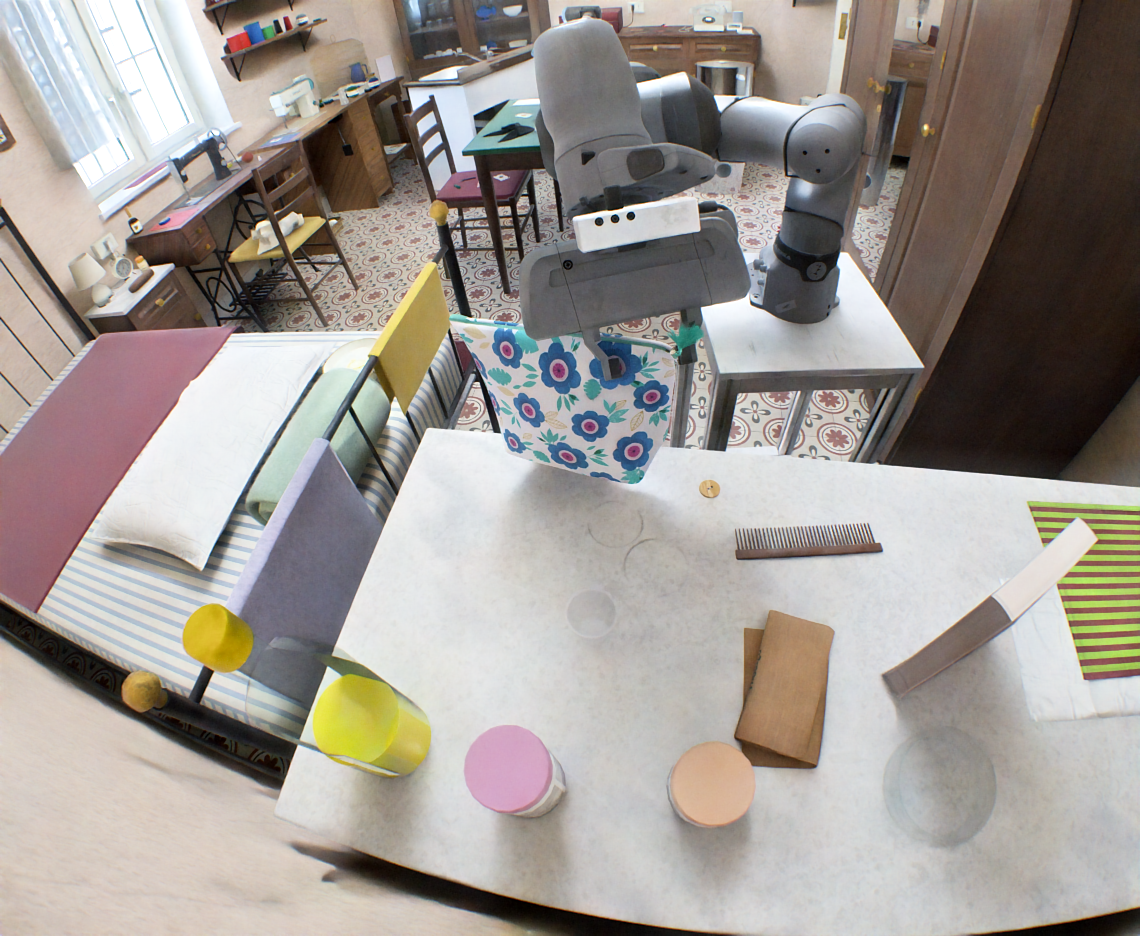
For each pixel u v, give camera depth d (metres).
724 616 0.494
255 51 2.610
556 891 0.355
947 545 0.498
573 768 0.421
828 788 0.375
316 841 0.488
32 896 0.112
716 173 2.932
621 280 0.422
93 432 1.448
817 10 2.825
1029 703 0.374
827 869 0.332
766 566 0.521
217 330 1.699
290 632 0.801
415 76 3.457
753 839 0.360
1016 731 0.362
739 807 0.343
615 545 0.563
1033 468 1.355
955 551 0.492
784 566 0.518
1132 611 0.393
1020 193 0.809
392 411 1.304
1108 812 0.287
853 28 1.605
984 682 0.399
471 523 0.604
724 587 0.514
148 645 0.941
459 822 0.400
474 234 3.023
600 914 0.340
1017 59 0.712
